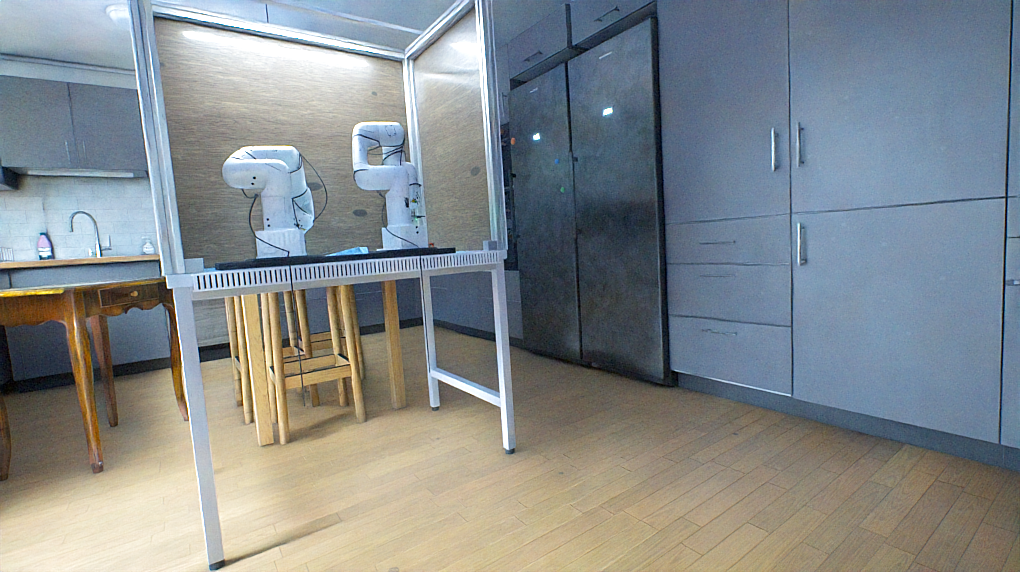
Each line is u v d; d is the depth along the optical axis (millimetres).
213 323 3783
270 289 1291
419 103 2204
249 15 3116
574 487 1533
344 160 2076
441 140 2067
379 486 1621
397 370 2375
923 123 1503
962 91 1422
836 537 1209
